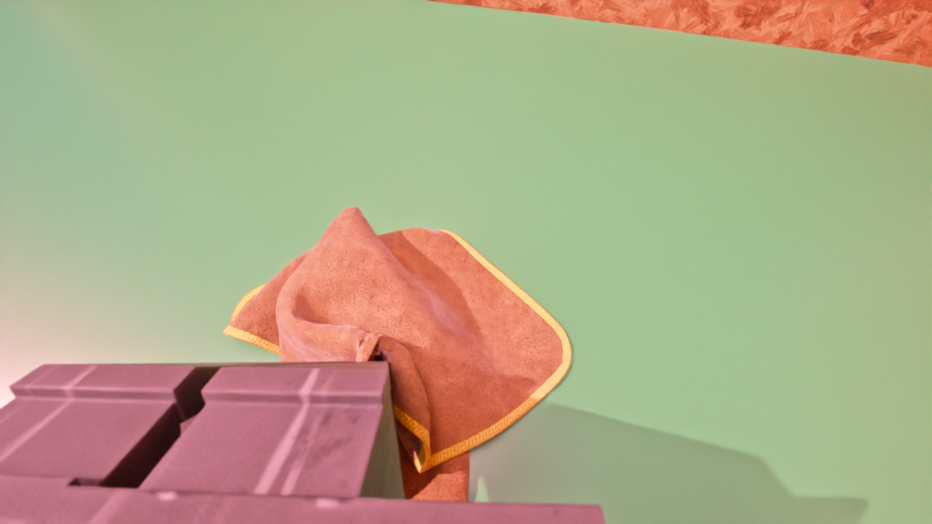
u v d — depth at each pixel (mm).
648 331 202
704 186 255
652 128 283
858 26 325
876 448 176
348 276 171
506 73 310
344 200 239
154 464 50
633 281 217
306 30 332
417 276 205
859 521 161
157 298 202
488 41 332
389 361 142
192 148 257
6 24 324
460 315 195
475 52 323
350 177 249
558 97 297
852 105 306
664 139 277
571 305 208
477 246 225
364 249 178
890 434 179
